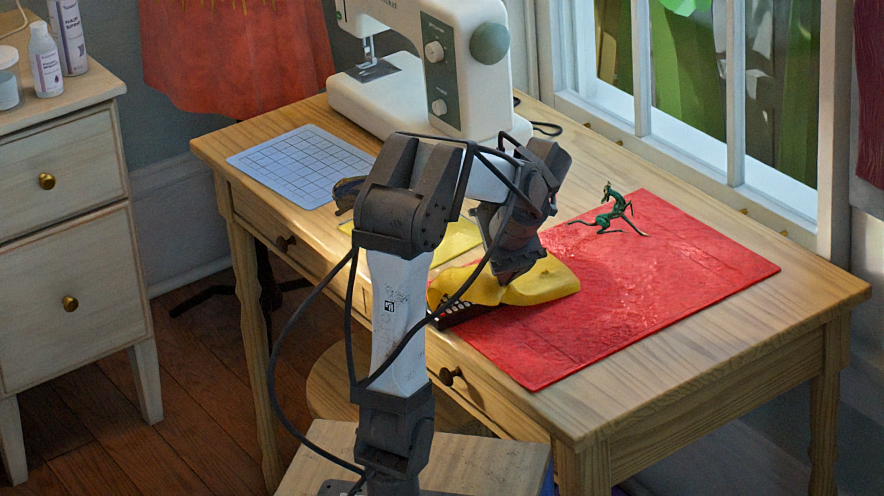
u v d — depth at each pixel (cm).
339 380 274.8
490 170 200.4
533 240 231.0
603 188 253.5
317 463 216.0
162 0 322.4
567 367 226.5
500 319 237.6
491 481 210.7
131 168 376.1
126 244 323.0
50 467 332.4
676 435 229.6
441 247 256.2
